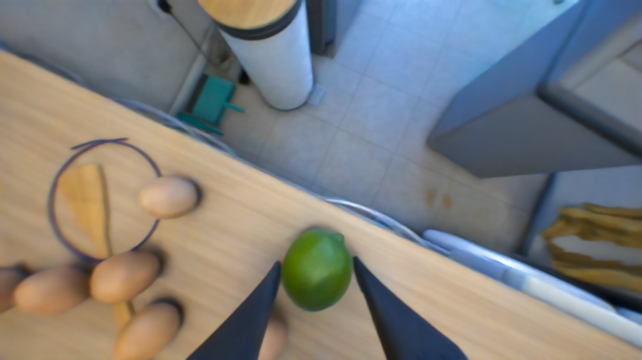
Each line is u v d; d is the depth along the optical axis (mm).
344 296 224
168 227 233
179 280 230
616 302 1011
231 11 569
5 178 242
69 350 228
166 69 1009
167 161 238
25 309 184
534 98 559
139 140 240
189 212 216
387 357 110
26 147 243
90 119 243
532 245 1003
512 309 219
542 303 220
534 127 637
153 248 232
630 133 496
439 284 222
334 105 1171
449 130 927
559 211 823
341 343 221
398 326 110
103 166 239
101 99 244
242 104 1185
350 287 224
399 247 225
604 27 454
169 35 952
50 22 614
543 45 638
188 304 228
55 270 200
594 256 779
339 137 1159
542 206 1094
